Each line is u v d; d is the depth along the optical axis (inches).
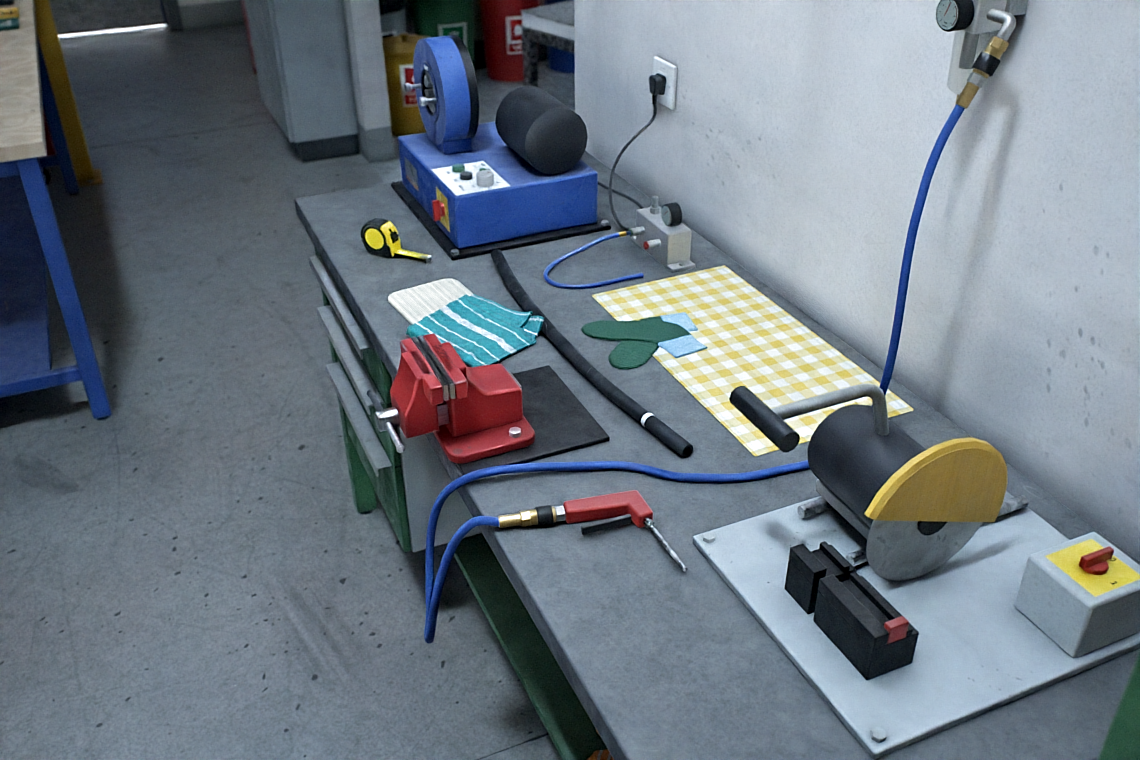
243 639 92.56
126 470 113.75
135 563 101.14
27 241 147.47
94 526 105.89
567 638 46.86
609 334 69.41
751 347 68.05
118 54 256.93
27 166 105.47
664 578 50.03
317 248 84.88
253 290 149.31
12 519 107.01
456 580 98.51
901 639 43.45
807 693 44.04
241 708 86.09
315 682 88.30
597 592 49.29
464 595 96.81
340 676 88.82
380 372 77.76
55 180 186.47
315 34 181.87
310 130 189.63
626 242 81.97
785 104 70.04
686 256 78.14
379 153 191.19
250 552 102.24
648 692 44.21
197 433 119.48
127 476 112.84
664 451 58.65
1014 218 54.06
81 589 98.20
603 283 75.60
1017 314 55.36
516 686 87.63
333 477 112.17
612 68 92.36
